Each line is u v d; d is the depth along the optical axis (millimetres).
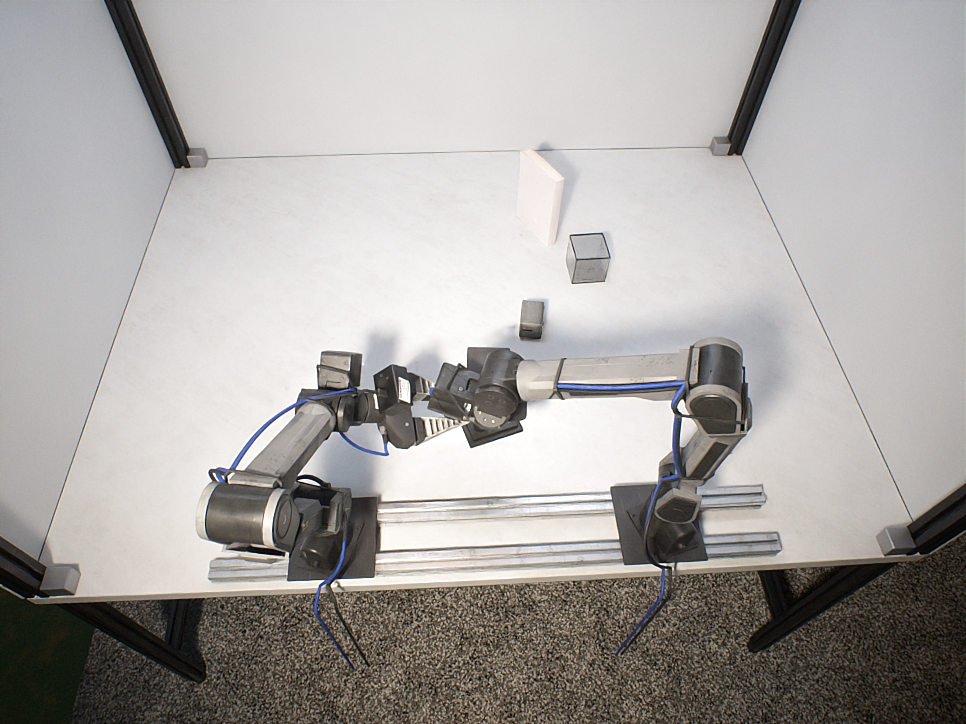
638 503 1113
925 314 1089
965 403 1008
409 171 1694
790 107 1493
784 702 1642
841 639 1735
